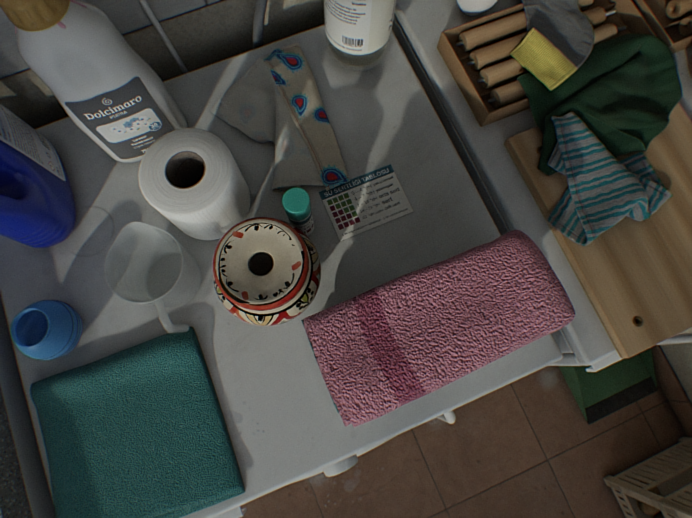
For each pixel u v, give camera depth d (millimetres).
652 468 1244
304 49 601
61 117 656
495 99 564
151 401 485
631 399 1311
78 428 477
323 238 540
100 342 509
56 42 363
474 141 571
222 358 506
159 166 456
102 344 509
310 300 470
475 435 1288
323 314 388
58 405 481
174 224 499
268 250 447
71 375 484
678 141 557
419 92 587
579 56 563
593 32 576
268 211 547
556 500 1248
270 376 502
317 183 548
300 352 508
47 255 533
